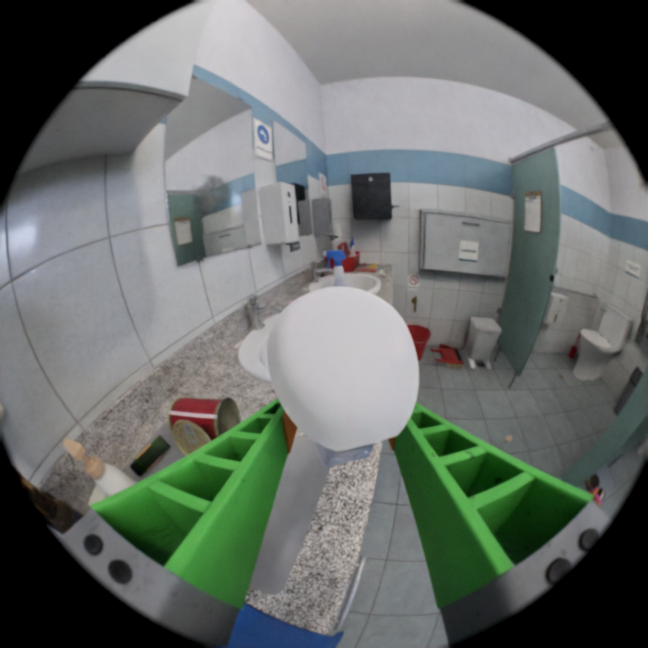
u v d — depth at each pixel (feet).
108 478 0.338
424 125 3.426
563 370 3.807
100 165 0.486
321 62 2.304
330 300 0.171
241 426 0.177
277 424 0.192
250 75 1.313
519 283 3.897
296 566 0.423
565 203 2.622
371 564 1.452
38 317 0.320
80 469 0.385
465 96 2.410
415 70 2.247
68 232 0.451
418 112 3.255
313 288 3.607
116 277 0.902
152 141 0.793
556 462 1.715
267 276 2.858
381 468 3.008
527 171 2.469
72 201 0.399
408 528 1.903
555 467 1.640
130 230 0.934
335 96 3.557
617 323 1.862
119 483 0.368
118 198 0.749
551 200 2.014
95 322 0.766
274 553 0.470
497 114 2.319
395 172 4.386
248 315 2.419
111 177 0.620
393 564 1.391
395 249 5.393
